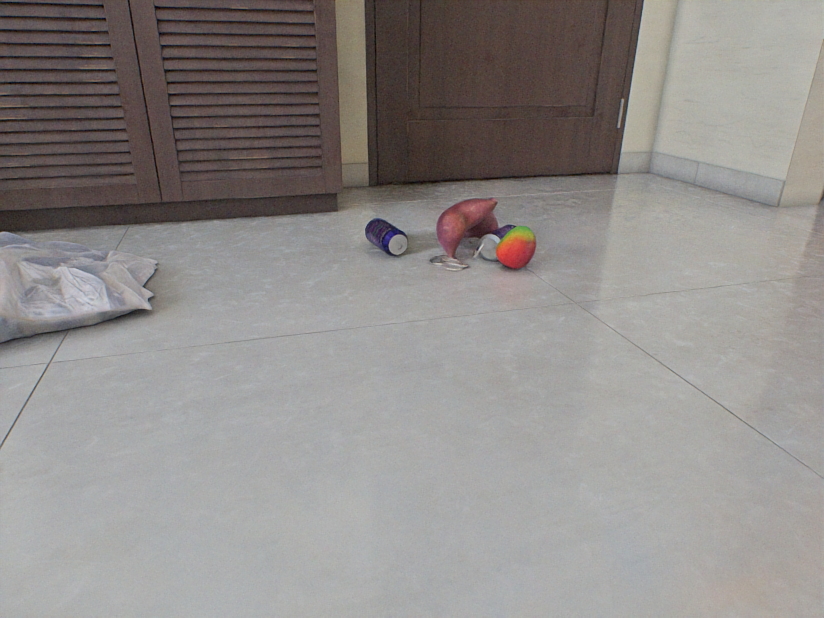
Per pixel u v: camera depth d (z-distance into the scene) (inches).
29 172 52.85
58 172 53.45
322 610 17.77
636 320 37.79
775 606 18.02
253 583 18.67
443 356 33.02
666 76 82.61
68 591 18.34
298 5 53.61
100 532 20.62
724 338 35.43
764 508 21.97
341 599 18.14
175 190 56.72
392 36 70.56
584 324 37.16
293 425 26.71
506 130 79.34
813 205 68.49
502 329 36.38
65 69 50.84
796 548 20.18
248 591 18.39
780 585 18.75
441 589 18.51
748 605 18.05
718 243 53.91
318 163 59.65
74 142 53.17
